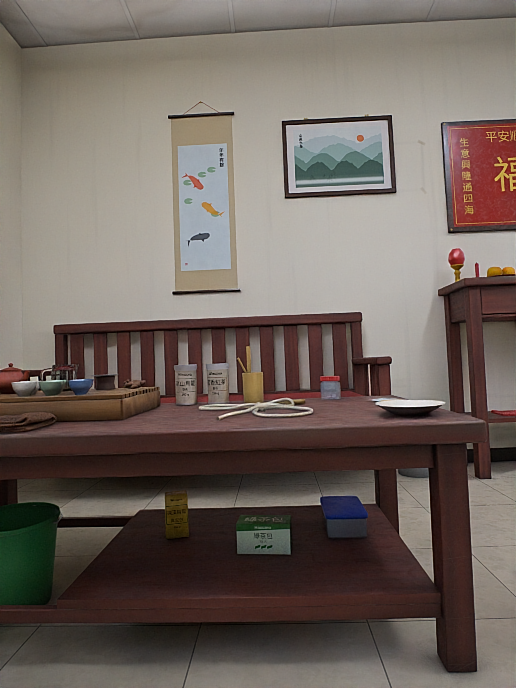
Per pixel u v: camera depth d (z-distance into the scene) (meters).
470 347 2.245
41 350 2.680
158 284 2.673
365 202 2.650
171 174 2.704
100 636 1.018
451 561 0.864
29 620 0.904
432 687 0.819
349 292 2.627
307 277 2.641
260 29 2.712
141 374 2.577
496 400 2.564
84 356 2.668
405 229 2.633
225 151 2.694
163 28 2.672
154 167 2.710
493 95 2.653
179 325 2.562
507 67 2.658
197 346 2.572
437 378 2.583
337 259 2.639
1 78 2.558
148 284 2.675
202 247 2.670
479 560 1.326
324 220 2.654
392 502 1.400
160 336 2.657
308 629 1.018
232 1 2.489
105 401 1.067
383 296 2.618
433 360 2.589
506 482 2.123
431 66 2.676
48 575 1.167
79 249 2.702
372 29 2.701
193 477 2.461
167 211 2.693
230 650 0.953
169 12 2.550
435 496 0.892
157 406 1.383
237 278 2.652
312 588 0.916
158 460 0.911
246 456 0.904
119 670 0.899
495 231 2.612
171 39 2.747
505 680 0.827
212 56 2.731
